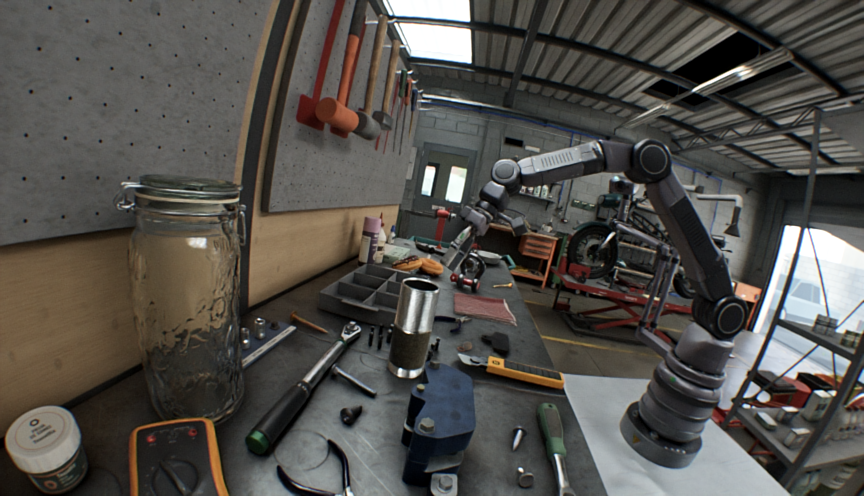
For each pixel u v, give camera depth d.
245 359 0.383
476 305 0.820
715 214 4.546
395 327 0.444
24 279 0.146
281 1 0.394
